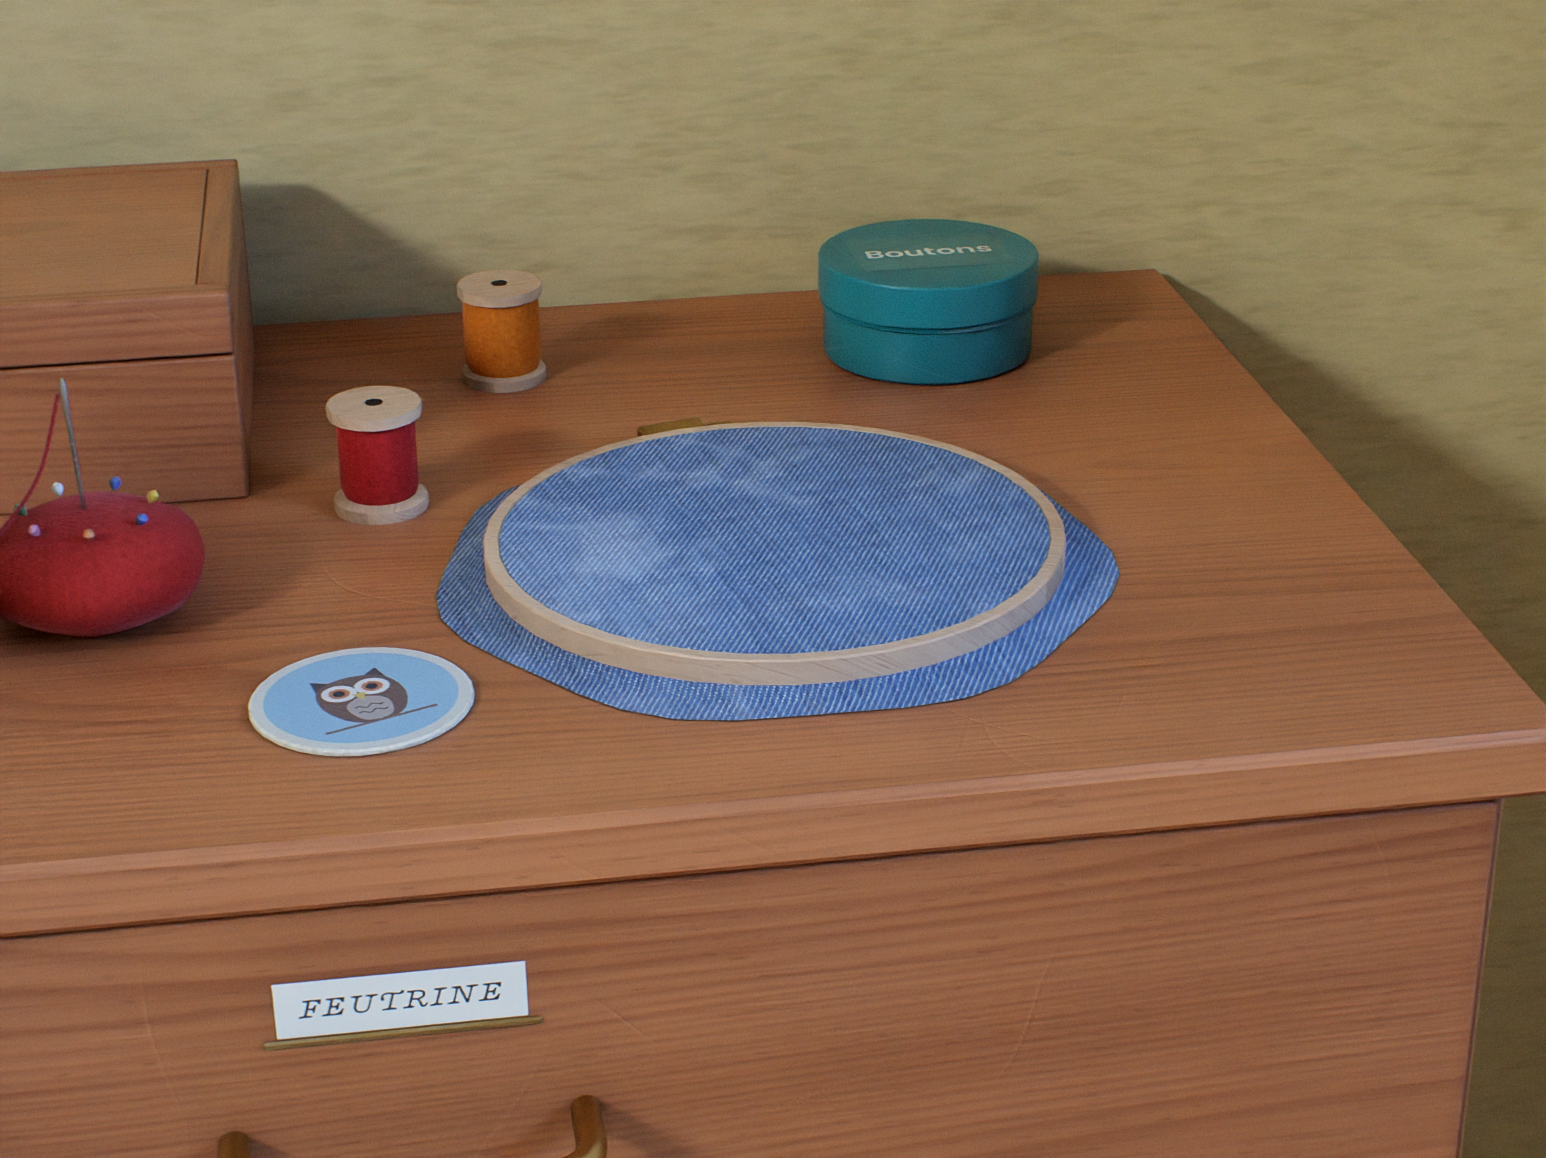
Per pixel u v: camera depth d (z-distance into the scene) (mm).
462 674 811
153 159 1069
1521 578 1250
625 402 1016
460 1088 775
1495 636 1261
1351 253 1168
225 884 728
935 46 1100
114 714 795
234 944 743
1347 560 883
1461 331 1192
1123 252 1151
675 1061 783
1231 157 1141
